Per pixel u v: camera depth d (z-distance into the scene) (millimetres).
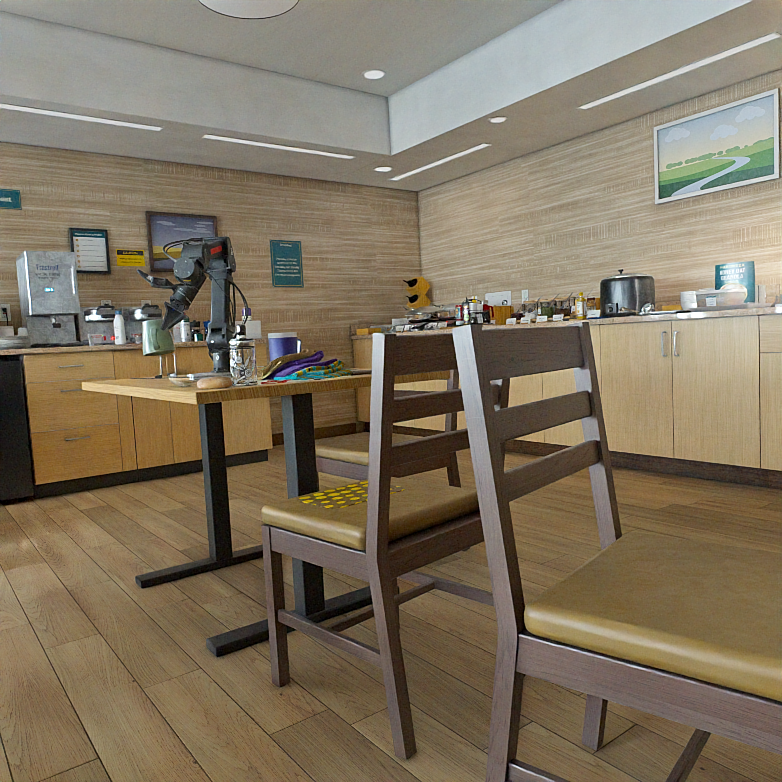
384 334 1253
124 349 4214
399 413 1324
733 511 2953
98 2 3555
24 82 3660
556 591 980
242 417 4691
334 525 1420
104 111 3931
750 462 3311
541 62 3956
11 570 2660
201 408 2522
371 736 1413
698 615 874
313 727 1458
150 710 1563
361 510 1512
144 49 4041
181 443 4432
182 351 4418
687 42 3399
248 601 2203
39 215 4521
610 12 3563
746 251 4065
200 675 1718
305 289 5782
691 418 3539
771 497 3154
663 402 3661
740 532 2654
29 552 2895
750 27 3264
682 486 3461
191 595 2285
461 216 6038
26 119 3994
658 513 2985
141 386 1927
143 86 4043
